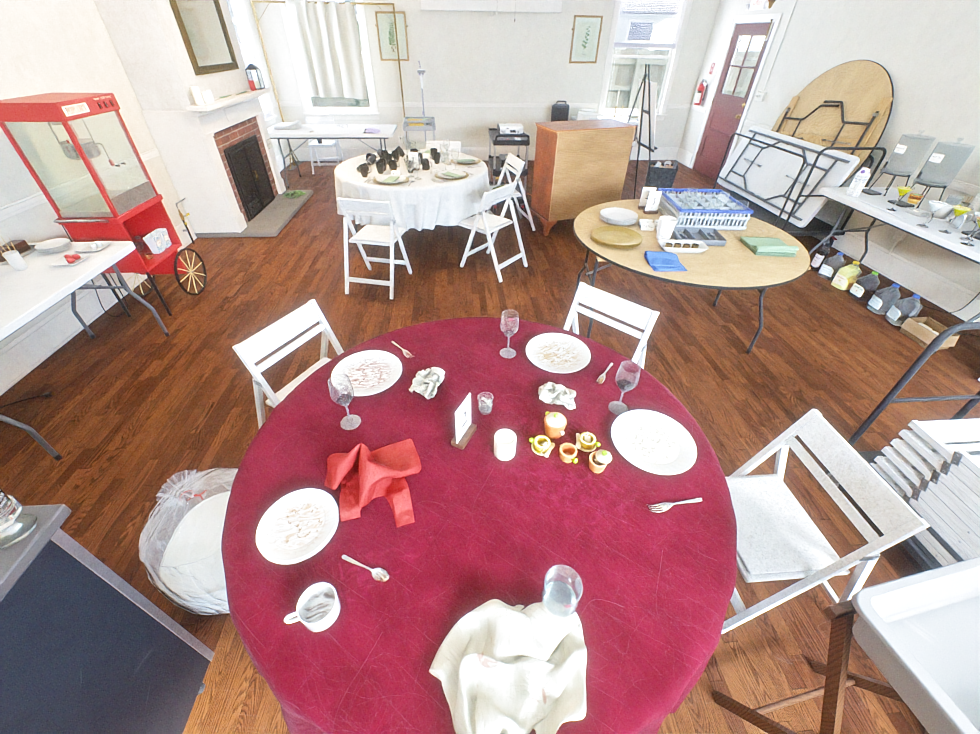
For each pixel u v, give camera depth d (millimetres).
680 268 2377
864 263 4209
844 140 4217
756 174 5144
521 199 5147
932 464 1610
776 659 1511
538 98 6982
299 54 6414
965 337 3192
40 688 828
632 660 879
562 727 789
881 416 2503
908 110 3762
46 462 2155
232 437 2306
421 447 1328
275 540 1057
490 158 5514
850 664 1501
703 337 3143
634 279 3884
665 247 2544
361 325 3209
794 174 4623
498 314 3363
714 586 996
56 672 861
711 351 3003
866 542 1870
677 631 922
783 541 1416
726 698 1359
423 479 1233
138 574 1717
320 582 997
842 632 946
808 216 4346
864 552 1213
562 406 1485
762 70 5519
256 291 3608
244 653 1504
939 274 3565
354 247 4378
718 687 1444
